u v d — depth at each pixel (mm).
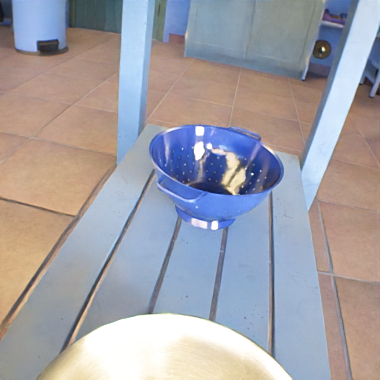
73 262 513
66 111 1471
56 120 1389
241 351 333
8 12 2887
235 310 488
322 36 2622
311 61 2747
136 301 475
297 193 768
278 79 2406
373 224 1123
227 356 341
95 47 2418
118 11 2768
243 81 2220
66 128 1343
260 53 2399
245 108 1813
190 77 2117
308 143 871
